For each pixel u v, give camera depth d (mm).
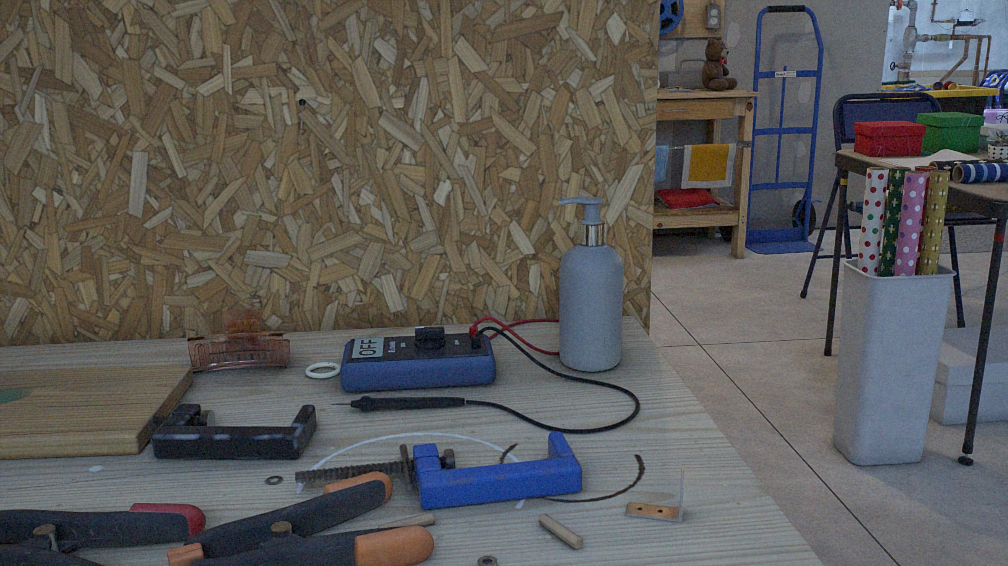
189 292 975
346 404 770
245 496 636
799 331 3275
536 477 619
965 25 8609
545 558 555
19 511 579
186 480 660
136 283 966
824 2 4489
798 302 3609
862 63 4598
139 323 979
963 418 2506
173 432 689
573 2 927
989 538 1959
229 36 903
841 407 2328
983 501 2109
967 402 2492
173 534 576
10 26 880
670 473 657
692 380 2848
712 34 4460
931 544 1941
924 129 2677
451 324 1016
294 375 855
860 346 2203
